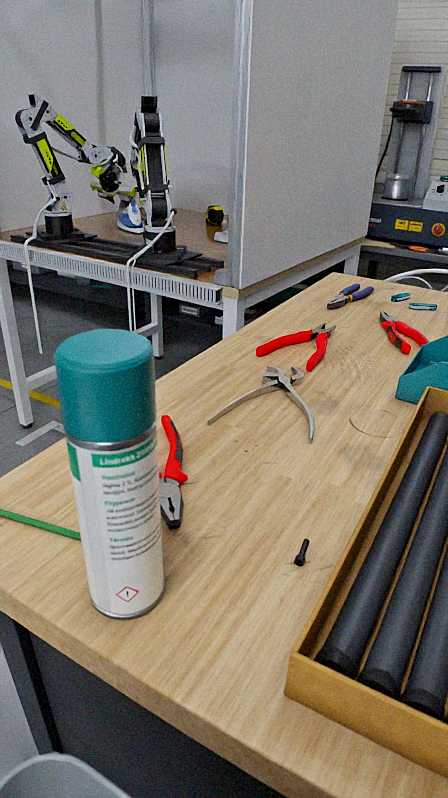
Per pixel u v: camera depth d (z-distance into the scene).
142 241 1.859
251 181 1.251
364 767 0.317
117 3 2.087
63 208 1.730
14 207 1.988
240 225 1.284
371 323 1.050
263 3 1.080
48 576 0.450
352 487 0.575
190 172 2.451
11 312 2.059
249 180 1.242
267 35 1.128
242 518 0.526
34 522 0.502
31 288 1.765
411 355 0.910
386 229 2.276
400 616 0.385
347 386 0.795
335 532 0.511
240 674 0.374
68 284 3.624
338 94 1.516
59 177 1.680
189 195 2.506
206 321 3.027
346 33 1.446
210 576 0.457
